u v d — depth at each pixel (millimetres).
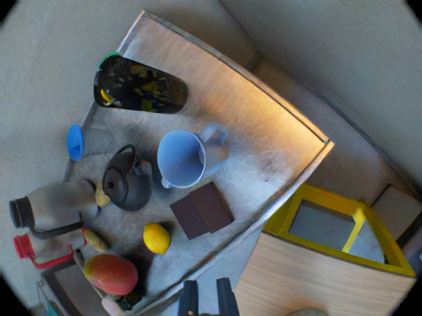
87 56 454
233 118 347
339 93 685
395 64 240
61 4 297
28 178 516
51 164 577
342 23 276
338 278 350
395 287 277
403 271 294
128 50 450
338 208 894
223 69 350
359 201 949
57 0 282
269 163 324
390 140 588
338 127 1013
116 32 469
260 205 333
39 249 415
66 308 700
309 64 663
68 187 449
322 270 368
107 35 455
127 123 452
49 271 947
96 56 476
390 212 673
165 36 401
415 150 423
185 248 400
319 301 366
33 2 238
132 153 363
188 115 383
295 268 395
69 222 429
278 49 777
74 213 435
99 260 392
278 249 413
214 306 1392
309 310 369
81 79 487
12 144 405
